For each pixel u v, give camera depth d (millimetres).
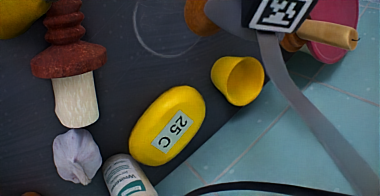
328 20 282
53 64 184
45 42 234
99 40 262
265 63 83
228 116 374
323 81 340
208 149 356
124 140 304
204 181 316
